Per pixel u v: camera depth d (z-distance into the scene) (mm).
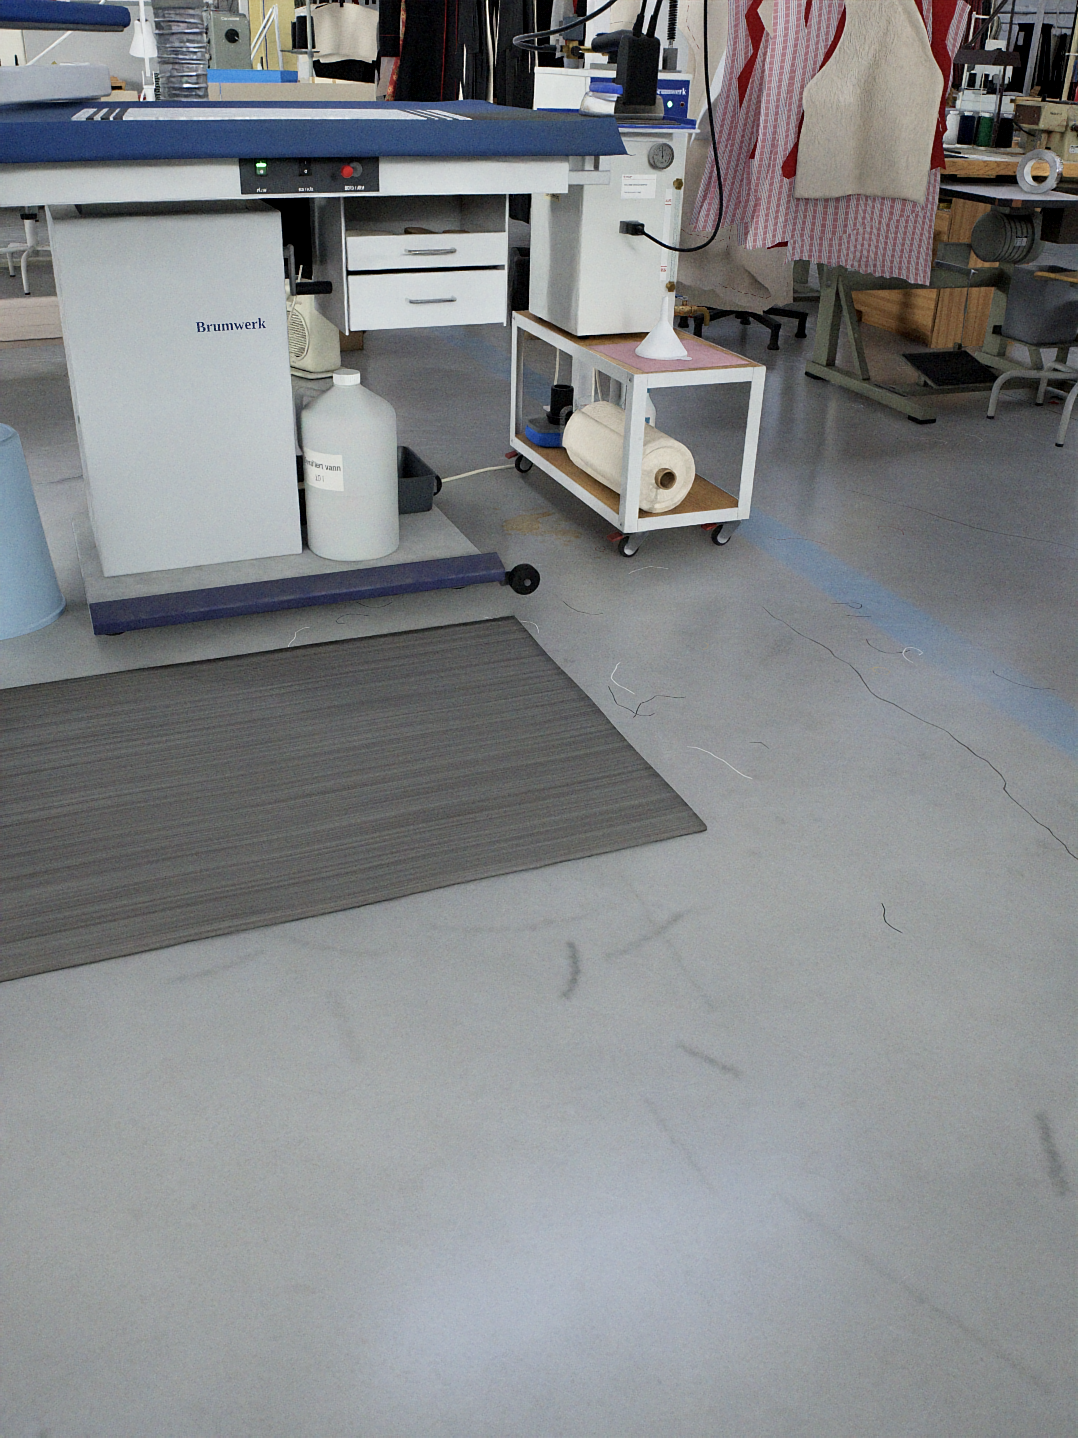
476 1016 1440
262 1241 1156
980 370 4080
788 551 2805
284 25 5558
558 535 2846
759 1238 1178
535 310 2961
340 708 2068
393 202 2668
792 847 1766
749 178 3139
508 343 4646
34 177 1870
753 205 3172
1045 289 3953
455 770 1905
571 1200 1212
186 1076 1339
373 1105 1313
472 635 2336
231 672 2171
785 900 1655
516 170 2157
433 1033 1413
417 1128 1287
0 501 2199
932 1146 1284
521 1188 1223
